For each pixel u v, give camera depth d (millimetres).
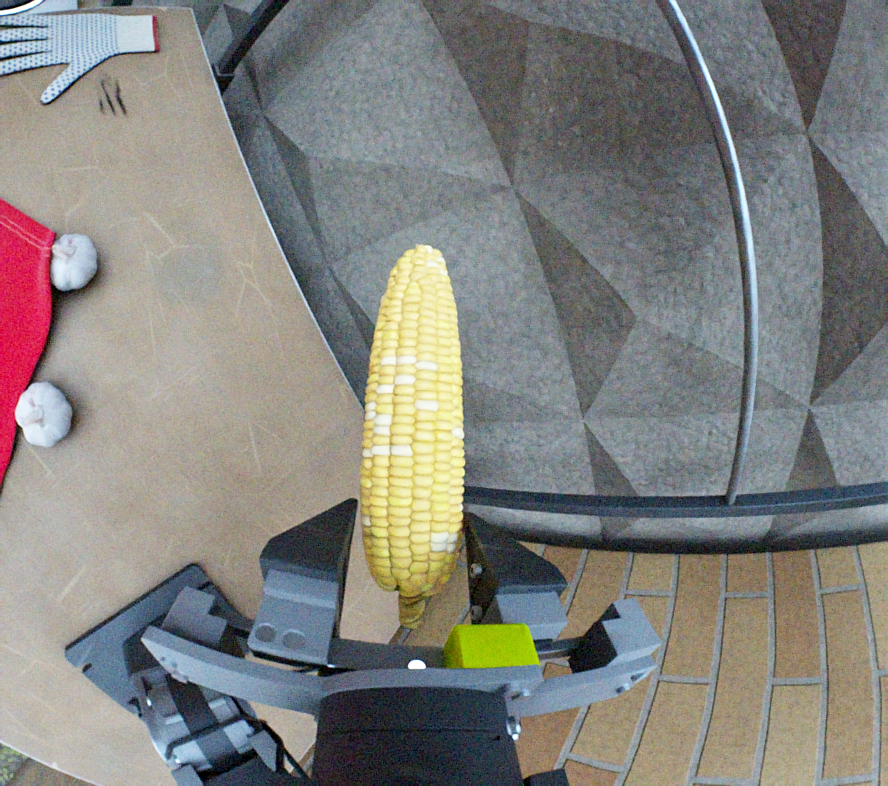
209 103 249
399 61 252
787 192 168
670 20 99
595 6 143
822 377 225
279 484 340
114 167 180
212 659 55
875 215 116
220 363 297
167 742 79
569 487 495
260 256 335
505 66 215
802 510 220
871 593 161
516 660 68
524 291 363
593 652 85
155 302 238
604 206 267
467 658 68
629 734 214
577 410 420
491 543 127
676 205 230
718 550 423
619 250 275
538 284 354
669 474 378
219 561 265
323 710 55
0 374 111
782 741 106
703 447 343
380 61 255
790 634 207
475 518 151
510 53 202
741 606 283
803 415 257
